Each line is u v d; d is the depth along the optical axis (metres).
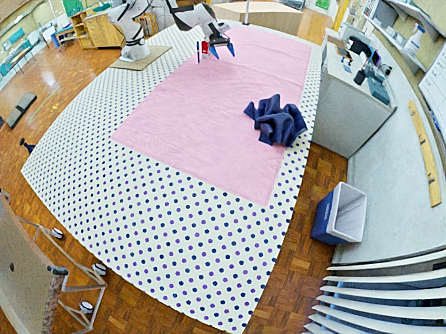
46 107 1.974
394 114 0.961
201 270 0.480
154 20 2.239
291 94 0.801
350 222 1.145
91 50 2.763
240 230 0.533
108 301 1.042
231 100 0.759
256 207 0.564
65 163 0.610
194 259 0.493
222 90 0.787
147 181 0.589
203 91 0.782
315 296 1.118
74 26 2.183
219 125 0.695
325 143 1.649
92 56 2.596
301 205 1.433
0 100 2.534
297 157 0.647
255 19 1.422
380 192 0.973
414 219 0.579
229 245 0.514
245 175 0.608
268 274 0.479
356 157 1.497
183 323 1.029
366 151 1.328
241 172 0.613
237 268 0.486
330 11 4.672
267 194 0.582
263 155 0.644
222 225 0.538
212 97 0.764
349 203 1.241
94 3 1.999
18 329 0.260
